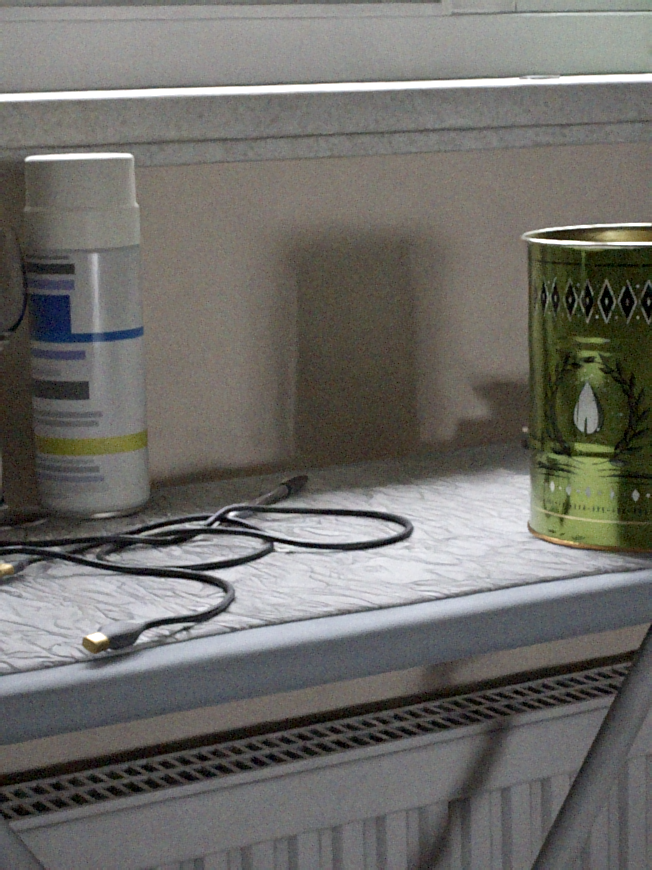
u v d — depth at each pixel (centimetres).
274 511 126.4
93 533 124.0
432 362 153.8
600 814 153.9
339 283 149.2
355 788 142.8
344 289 149.4
